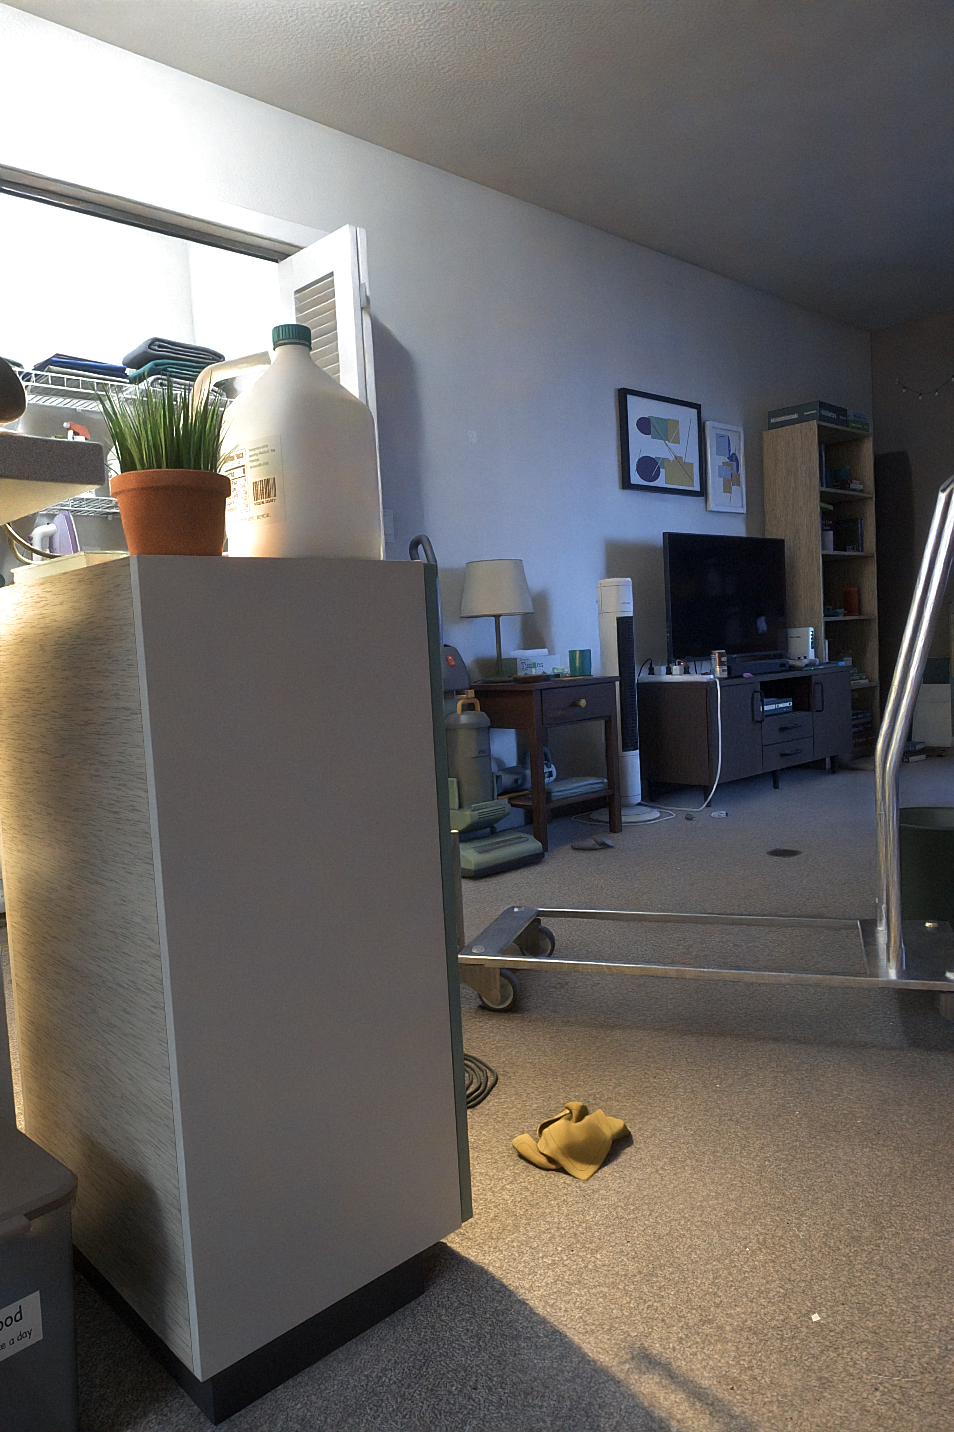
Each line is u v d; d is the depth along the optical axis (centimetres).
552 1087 159.1
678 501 454.6
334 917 101.0
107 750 94.7
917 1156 132.7
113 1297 109.6
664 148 347.7
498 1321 105.0
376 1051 105.0
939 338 553.7
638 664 436.1
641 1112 149.1
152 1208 96.6
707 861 309.1
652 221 408.6
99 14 259.2
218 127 294.4
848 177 378.2
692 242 433.0
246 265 368.9
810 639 479.3
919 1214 119.7
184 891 89.7
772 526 498.9
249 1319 95.0
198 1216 91.2
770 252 449.5
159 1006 91.1
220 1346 92.9
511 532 381.0
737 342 486.0
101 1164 105.9
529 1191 129.4
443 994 111.4
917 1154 133.2
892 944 170.4
